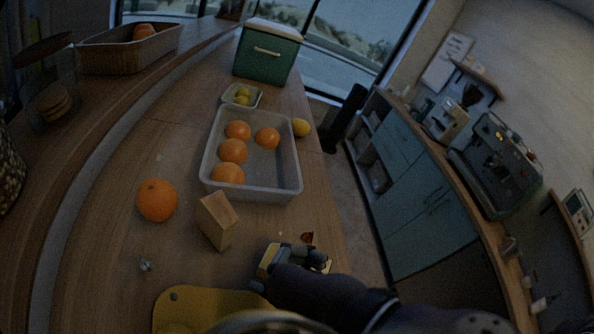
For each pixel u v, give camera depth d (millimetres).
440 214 1034
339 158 2263
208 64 766
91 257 170
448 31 1490
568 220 354
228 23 986
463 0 1154
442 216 1017
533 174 566
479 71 1112
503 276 529
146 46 275
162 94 502
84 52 184
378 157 2109
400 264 1238
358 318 106
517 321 344
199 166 389
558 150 539
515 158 688
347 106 1885
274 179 448
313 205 439
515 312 382
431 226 1079
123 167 300
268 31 639
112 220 229
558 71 435
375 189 1879
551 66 488
